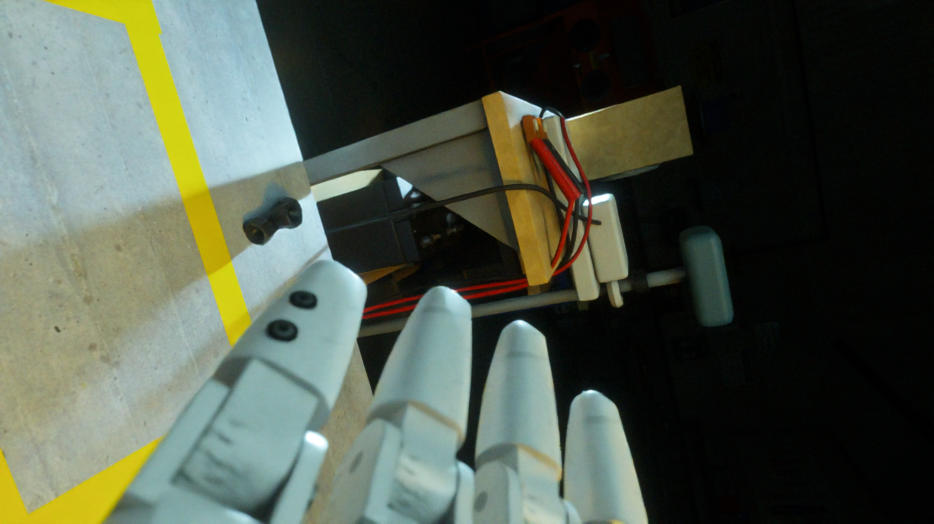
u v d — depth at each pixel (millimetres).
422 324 78
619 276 899
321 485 603
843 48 3930
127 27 476
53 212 386
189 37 546
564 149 863
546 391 87
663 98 1181
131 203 447
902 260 4183
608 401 100
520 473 70
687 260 867
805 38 4006
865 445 4647
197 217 510
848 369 4528
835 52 3961
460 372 74
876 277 4269
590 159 1270
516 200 690
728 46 4178
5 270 350
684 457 4848
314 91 1989
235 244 551
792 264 4445
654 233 4752
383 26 2726
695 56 4269
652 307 4937
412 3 3215
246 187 583
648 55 4035
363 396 718
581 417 95
